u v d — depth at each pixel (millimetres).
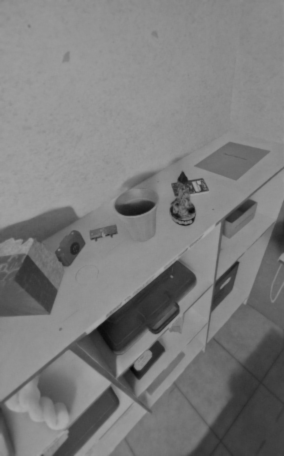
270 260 1268
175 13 597
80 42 487
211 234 702
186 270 869
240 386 1331
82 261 572
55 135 545
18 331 457
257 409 1245
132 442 1221
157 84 664
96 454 1106
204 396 1322
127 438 1236
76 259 580
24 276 404
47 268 481
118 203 564
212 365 1431
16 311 464
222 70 815
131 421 1180
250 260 1366
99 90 562
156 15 566
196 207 661
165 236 594
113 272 533
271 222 1055
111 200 750
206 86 800
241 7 734
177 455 1159
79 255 588
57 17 442
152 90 663
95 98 565
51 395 673
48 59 464
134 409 1215
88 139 605
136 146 723
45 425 622
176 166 851
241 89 880
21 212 579
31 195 575
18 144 502
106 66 546
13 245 440
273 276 1319
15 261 407
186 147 887
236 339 1522
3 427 616
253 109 887
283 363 1383
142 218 511
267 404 1254
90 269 549
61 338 434
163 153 819
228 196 677
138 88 630
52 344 428
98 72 541
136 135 703
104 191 725
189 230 597
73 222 702
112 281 514
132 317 763
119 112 627
